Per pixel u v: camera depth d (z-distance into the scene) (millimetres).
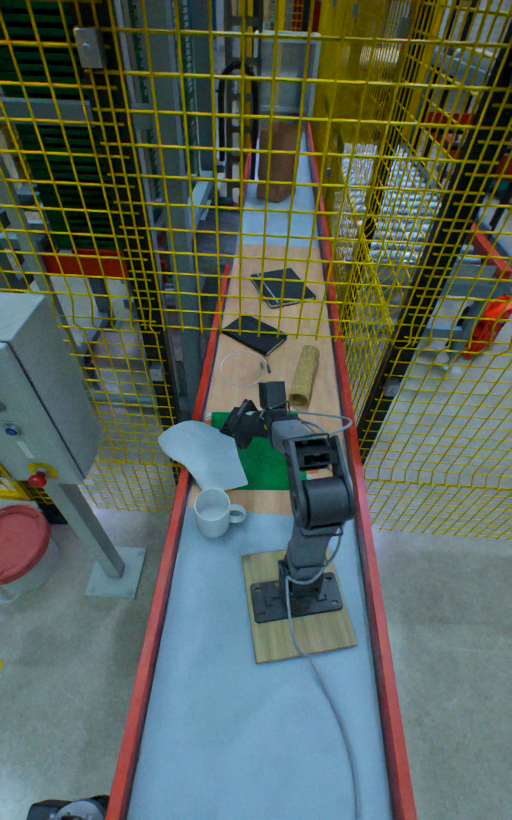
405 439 2292
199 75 608
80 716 1396
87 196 1621
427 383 2623
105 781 1284
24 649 1530
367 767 652
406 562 1800
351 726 688
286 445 580
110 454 2166
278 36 568
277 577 845
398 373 1049
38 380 744
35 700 1423
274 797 625
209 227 2065
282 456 1071
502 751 1360
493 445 2278
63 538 1836
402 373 1048
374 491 2050
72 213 1636
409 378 2652
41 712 1400
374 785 637
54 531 1858
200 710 697
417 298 876
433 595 1705
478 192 700
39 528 1621
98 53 574
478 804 1270
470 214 727
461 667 1526
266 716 694
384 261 2123
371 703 710
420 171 3423
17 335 671
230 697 711
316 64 3134
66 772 1296
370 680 734
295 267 1798
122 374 2607
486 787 1298
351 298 1502
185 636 775
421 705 1442
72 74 1335
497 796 1284
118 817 576
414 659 1540
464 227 745
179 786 631
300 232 2056
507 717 1424
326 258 1724
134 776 640
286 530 931
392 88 1140
